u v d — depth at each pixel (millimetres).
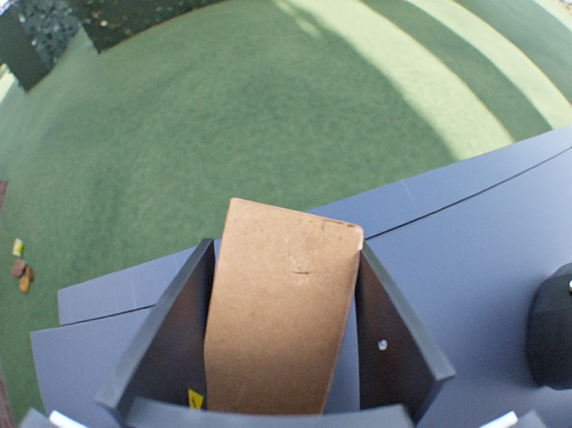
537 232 140
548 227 140
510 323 118
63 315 143
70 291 151
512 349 110
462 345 119
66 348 129
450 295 132
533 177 159
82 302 147
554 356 77
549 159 168
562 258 127
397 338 57
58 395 112
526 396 92
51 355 126
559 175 158
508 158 172
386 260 145
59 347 129
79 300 148
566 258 126
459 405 103
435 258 142
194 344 74
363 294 88
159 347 51
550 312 93
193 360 71
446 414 102
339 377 121
